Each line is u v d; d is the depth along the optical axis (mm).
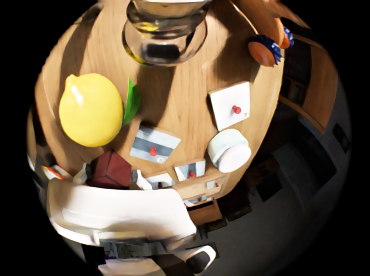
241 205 1436
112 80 79
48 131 54
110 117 59
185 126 144
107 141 72
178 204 127
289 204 1322
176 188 246
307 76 846
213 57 90
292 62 681
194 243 1268
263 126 191
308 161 2580
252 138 207
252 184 1727
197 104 126
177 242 80
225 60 94
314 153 2984
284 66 743
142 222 80
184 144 166
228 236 1287
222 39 76
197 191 315
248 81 117
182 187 248
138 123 122
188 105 124
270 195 1557
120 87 87
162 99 111
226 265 716
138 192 112
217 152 153
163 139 137
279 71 109
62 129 76
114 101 60
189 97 118
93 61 54
